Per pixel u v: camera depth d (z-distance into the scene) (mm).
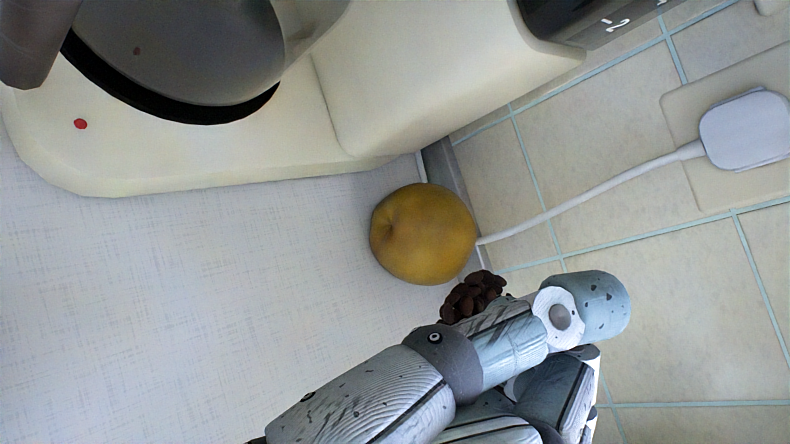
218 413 251
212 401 250
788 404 278
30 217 219
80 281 226
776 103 241
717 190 284
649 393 329
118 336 230
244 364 267
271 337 282
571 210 346
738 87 270
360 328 326
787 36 253
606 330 136
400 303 357
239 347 268
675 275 307
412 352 112
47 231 222
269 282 291
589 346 151
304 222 319
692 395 311
